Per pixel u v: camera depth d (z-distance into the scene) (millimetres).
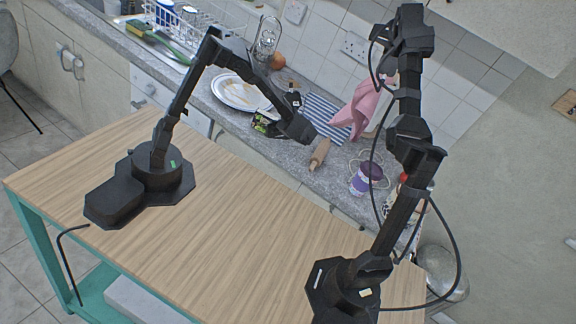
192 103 1105
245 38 1565
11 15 1294
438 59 1175
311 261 805
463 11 810
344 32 1304
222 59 558
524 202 1276
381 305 786
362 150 1212
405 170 567
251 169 966
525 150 1181
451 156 1339
